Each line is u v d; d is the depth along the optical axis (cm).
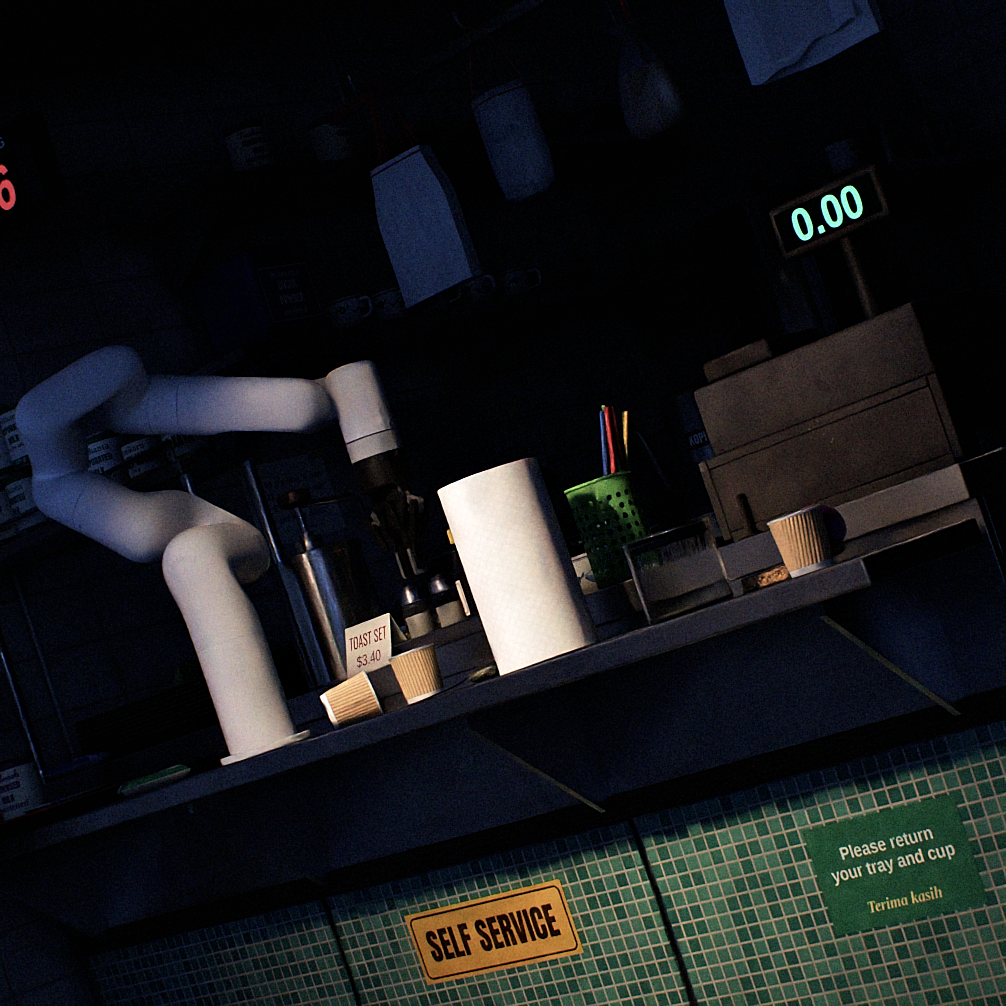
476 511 289.3
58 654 401.9
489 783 321.0
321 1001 350.0
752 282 531.7
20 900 371.5
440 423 479.6
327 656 343.8
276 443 448.4
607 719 305.7
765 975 295.7
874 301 282.8
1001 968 273.1
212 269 434.6
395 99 496.1
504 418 492.8
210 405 340.2
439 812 328.0
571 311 503.5
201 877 363.4
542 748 301.0
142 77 449.4
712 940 300.2
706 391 296.6
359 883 339.4
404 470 341.4
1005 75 614.7
